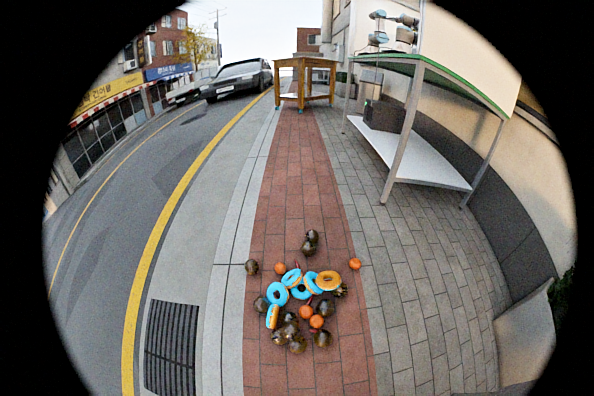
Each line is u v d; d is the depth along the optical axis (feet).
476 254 2.818
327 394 1.618
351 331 2.113
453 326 2.012
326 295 2.408
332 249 2.846
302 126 6.105
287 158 4.476
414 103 1.766
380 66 3.468
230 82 10.632
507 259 2.366
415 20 0.909
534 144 0.980
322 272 2.362
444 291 2.384
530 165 1.306
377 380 1.695
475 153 3.024
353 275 2.589
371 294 2.414
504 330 1.511
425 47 0.923
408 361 1.804
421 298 2.344
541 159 0.925
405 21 1.050
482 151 2.765
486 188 2.935
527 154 1.295
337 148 4.931
